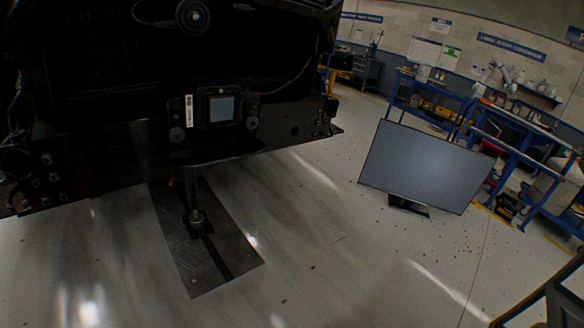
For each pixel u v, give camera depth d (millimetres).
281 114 729
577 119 2539
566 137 2759
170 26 401
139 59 486
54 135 313
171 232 1061
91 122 372
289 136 817
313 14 622
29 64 268
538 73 2921
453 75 4280
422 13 4344
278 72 804
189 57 572
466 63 3982
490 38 3433
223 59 645
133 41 440
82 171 389
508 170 1664
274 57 761
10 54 365
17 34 208
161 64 522
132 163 474
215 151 580
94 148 387
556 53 2558
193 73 602
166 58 523
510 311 612
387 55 5380
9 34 193
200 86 488
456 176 1427
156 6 454
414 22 4565
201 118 527
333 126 1108
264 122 698
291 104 735
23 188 300
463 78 4128
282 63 795
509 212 1697
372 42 5148
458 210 1537
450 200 1524
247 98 574
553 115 2882
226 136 635
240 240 1130
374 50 5284
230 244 1093
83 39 355
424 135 1380
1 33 190
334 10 663
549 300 443
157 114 467
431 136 1367
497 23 3226
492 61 2990
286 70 827
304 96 786
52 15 262
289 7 559
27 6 195
